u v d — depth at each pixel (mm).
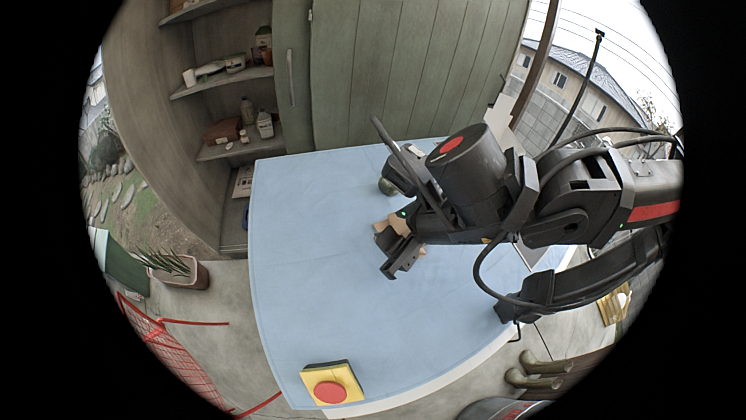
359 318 221
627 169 50
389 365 157
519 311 161
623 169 53
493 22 463
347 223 360
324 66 417
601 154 78
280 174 425
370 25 382
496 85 690
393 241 207
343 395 76
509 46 560
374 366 154
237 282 697
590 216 68
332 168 470
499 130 631
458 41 488
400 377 137
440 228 175
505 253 332
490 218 123
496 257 325
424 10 390
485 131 118
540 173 118
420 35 443
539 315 128
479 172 116
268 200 363
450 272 300
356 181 449
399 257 183
